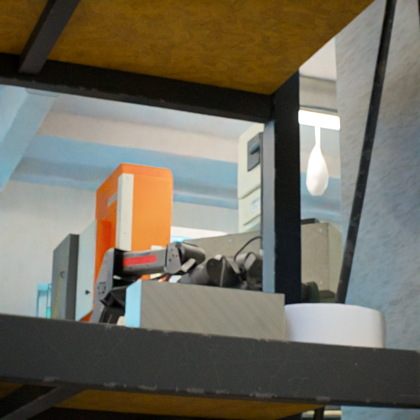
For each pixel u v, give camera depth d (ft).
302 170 24.114
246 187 12.551
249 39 5.069
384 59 4.721
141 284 3.615
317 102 20.858
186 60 5.297
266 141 5.677
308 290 9.482
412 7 5.093
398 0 5.227
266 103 5.666
